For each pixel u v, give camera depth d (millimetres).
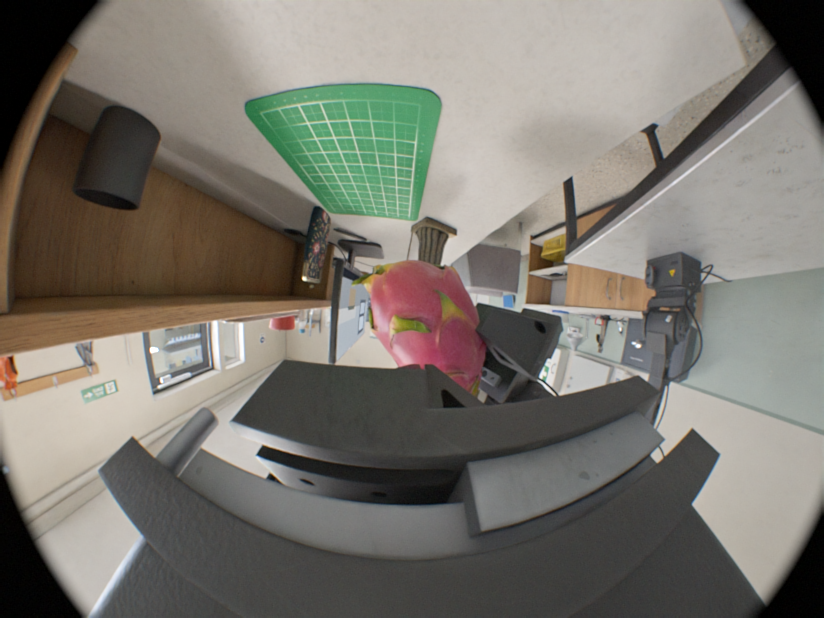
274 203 298
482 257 1634
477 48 54
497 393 131
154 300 105
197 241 211
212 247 253
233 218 293
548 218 1312
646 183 111
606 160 523
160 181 96
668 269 179
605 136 81
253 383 2340
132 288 93
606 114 62
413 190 264
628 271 329
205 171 141
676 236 127
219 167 146
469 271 916
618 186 630
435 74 80
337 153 177
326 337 3499
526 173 175
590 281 983
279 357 3182
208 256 247
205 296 229
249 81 56
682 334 150
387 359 3668
